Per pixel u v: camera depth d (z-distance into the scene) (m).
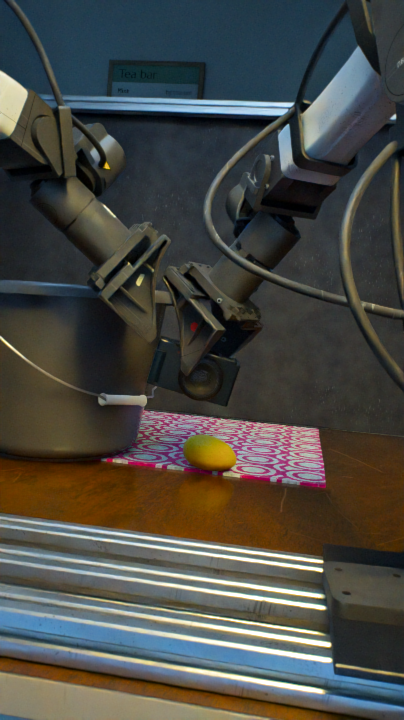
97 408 0.865
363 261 1.418
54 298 0.809
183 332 0.754
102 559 0.462
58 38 2.201
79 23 2.189
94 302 0.826
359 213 1.415
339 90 0.570
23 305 0.811
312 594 0.433
